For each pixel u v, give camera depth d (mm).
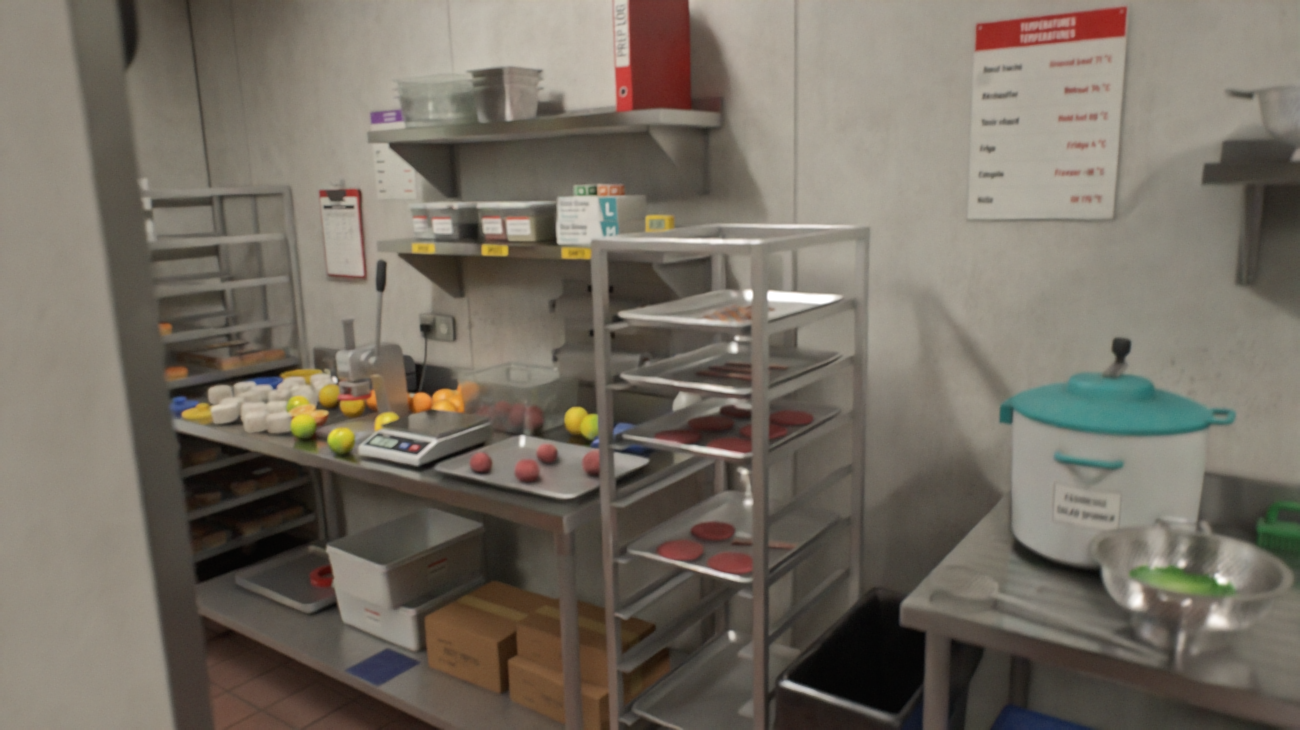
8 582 729
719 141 2404
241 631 3015
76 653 775
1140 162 1849
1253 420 1815
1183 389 1877
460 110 2935
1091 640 1421
